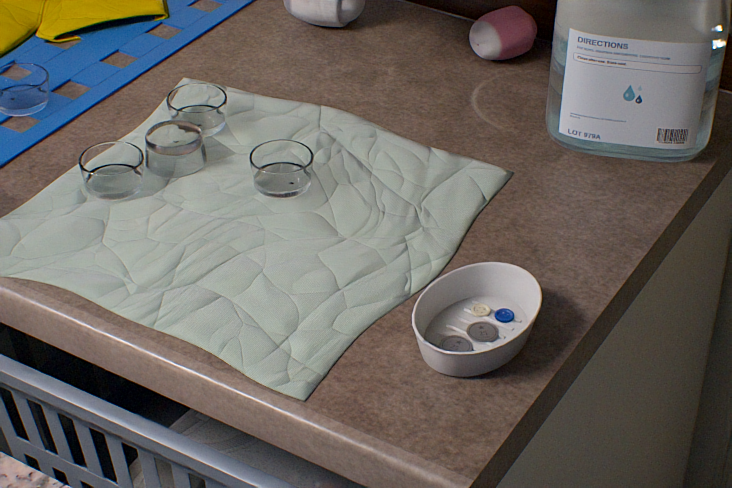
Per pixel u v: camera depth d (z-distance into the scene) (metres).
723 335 1.524
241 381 1.013
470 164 1.249
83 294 1.091
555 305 1.089
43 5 1.469
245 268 1.122
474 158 1.259
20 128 1.292
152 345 1.045
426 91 1.355
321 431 0.976
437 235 1.160
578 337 1.058
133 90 1.350
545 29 1.446
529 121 1.312
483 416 0.987
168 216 1.179
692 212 1.241
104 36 1.432
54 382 1.243
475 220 1.181
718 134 1.297
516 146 1.276
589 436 1.187
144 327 1.061
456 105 1.335
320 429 0.977
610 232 1.169
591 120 1.237
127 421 1.205
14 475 1.051
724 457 1.608
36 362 1.490
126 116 1.311
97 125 1.297
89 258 1.129
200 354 1.037
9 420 1.339
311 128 1.295
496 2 1.461
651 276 1.184
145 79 1.368
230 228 1.166
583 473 1.209
